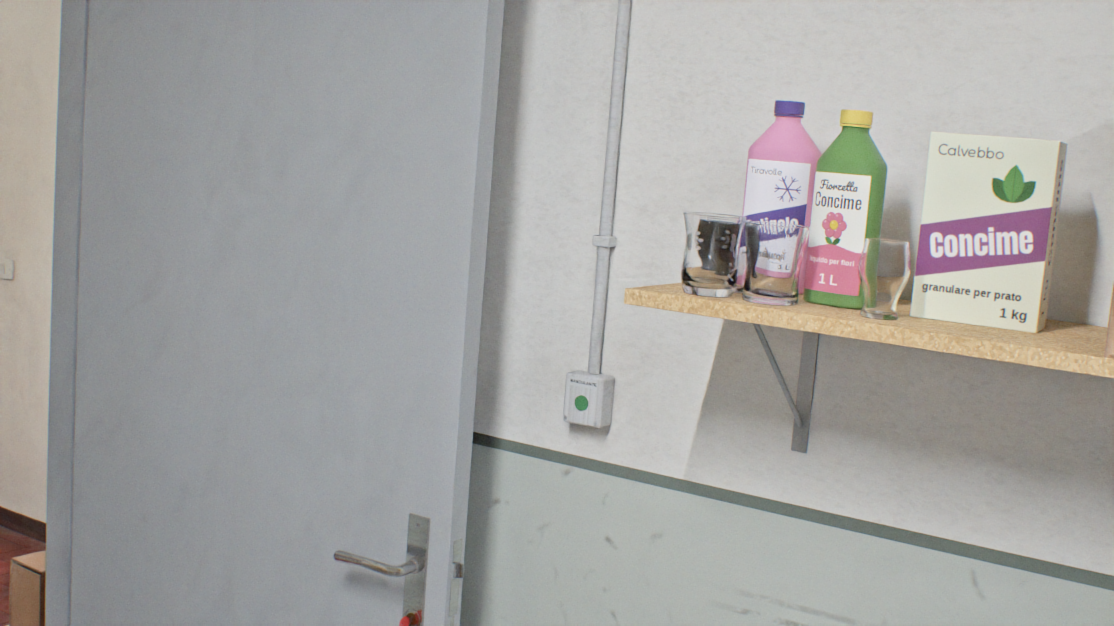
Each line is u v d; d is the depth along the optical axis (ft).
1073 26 5.326
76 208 8.131
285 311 7.033
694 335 6.384
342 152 6.734
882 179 5.162
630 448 6.626
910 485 5.843
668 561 6.549
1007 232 4.919
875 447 5.921
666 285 5.573
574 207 6.708
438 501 6.547
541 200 6.815
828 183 5.214
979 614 5.708
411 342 6.570
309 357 6.960
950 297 5.043
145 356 7.686
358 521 6.851
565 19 6.659
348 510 6.884
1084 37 5.306
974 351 4.576
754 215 5.630
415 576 6.639
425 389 6.542
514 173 6.895
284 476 7.125
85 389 8.017
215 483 7.431
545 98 6.758
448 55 6.322
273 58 6.956
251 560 7.315
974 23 5.546
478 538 7.193
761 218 5.613
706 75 6.251
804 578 6.153
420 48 6.412
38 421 16.268
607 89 6.553
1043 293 4.931
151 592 7.811
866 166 5.122
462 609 7.289
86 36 7.994
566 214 6.737
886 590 5.936
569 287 6.758
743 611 6.340
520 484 7.012
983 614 5.698
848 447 5.991
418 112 6.446
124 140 7.658
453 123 6.333
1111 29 5.246
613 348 6.639
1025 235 4.888
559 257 6.778
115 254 7.772
